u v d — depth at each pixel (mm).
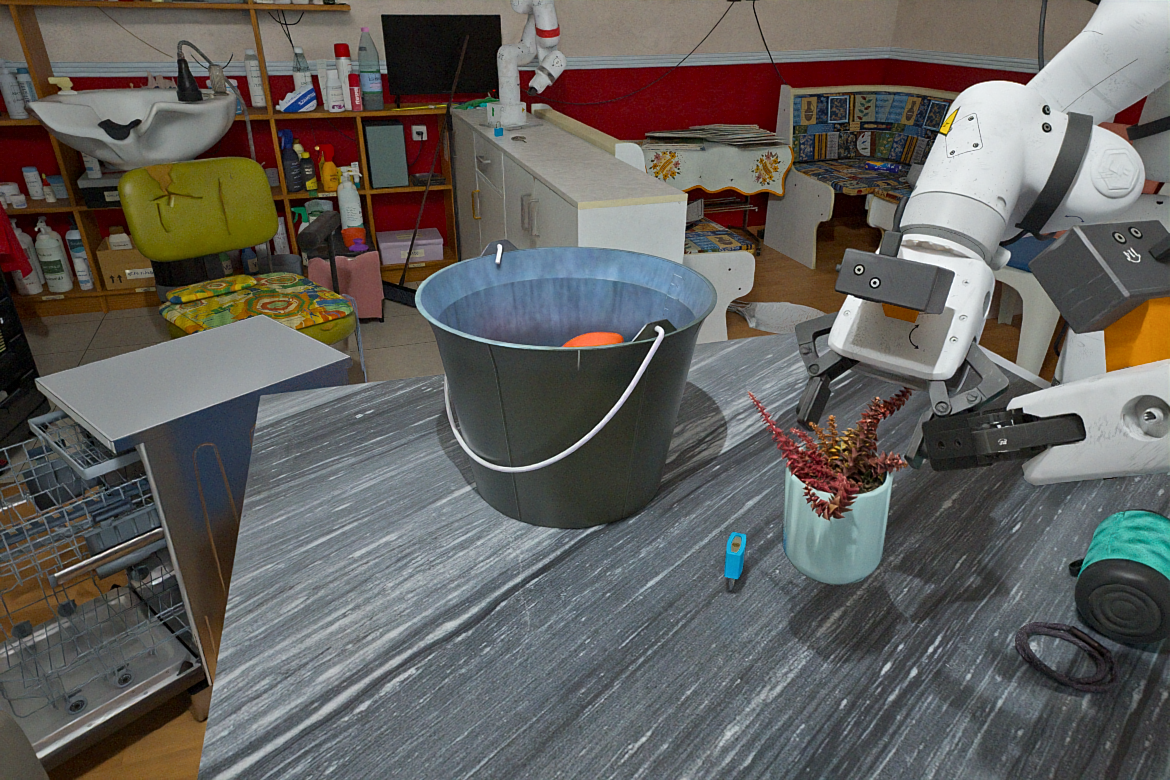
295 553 833
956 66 4026
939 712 654
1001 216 617
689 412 1112
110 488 1358
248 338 1625
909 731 638
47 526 1257
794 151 4165
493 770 603
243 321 1707
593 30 3890
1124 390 376
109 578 1936
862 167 4113
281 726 640
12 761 595
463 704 658
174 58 3399
